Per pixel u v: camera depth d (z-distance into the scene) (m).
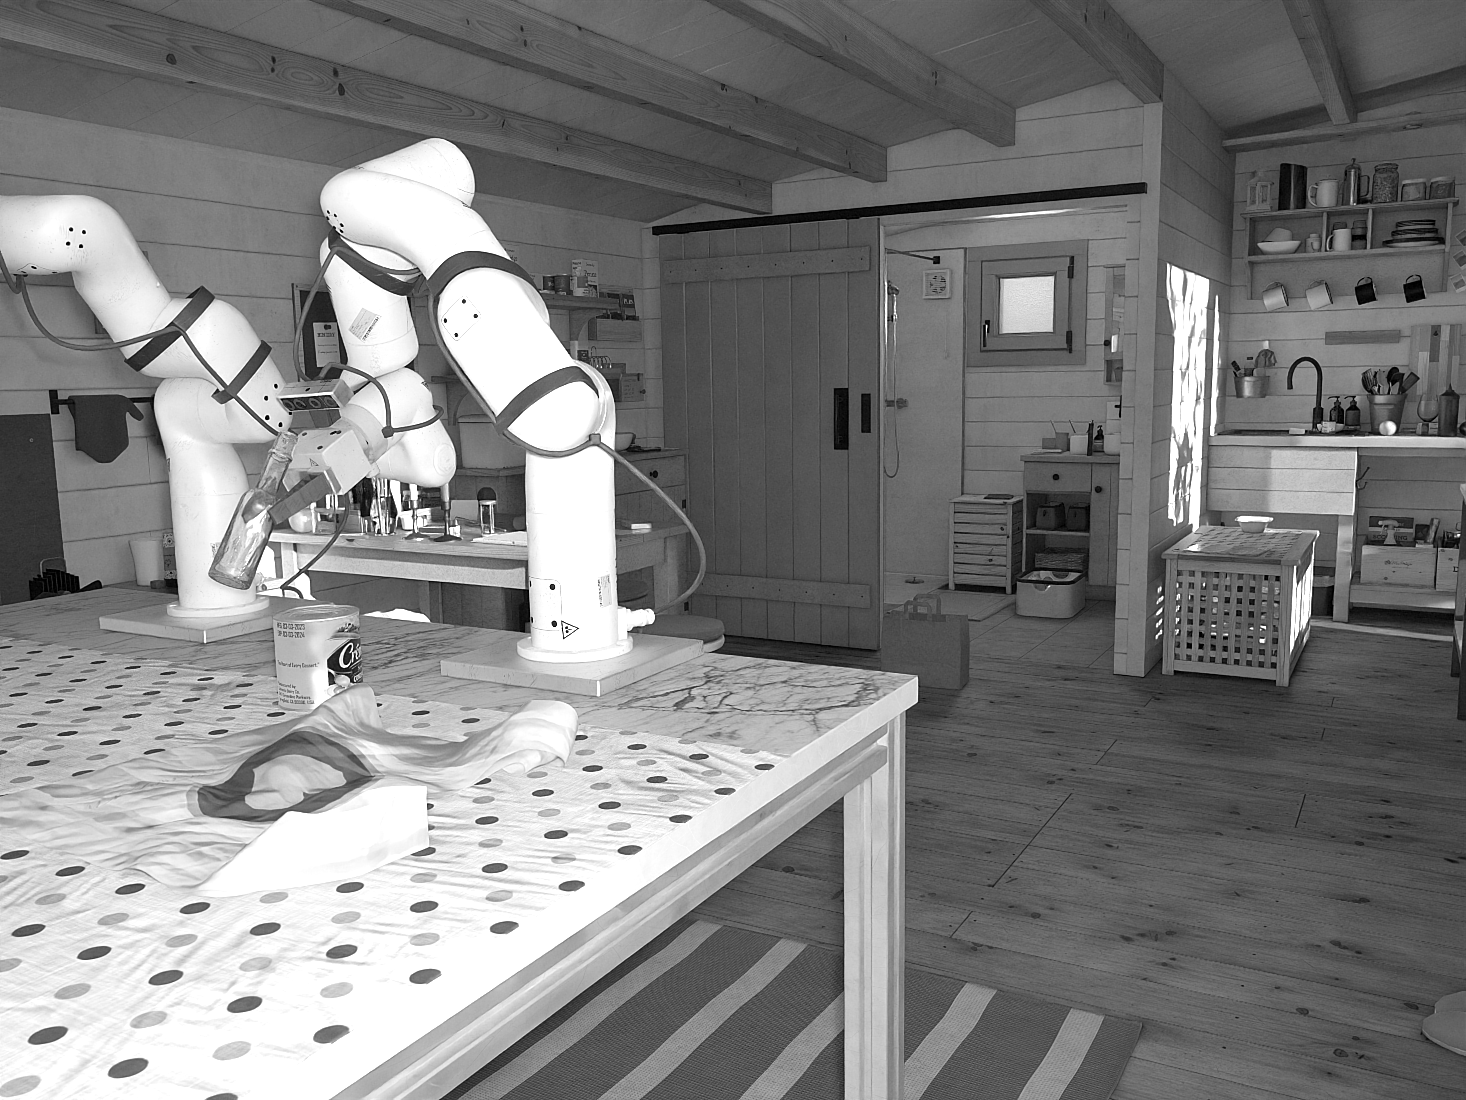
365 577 4.418
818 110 4.458
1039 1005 2.372
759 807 0.965
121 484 3.570
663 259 5.719
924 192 5.107
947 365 7.185
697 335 5.682
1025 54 4.192
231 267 3.853
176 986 0.636
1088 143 4.758
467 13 2.922
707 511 5.784
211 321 1.440
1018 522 6.898
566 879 0.764
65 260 1.322
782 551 5.614
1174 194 4.906
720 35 3.547
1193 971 2.514
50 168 3.335
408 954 0.668
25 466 3.293
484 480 4.576
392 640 1.486
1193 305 5.457
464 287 1.176
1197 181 5.349
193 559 1.563
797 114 4.432
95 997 0.626
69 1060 0.568
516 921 0.706
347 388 1.383
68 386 3.413
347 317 1.405
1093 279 6.716
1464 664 4.224
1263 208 6.059
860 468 5.365
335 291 1.390
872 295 5.229
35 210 1.293
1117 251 6.635
